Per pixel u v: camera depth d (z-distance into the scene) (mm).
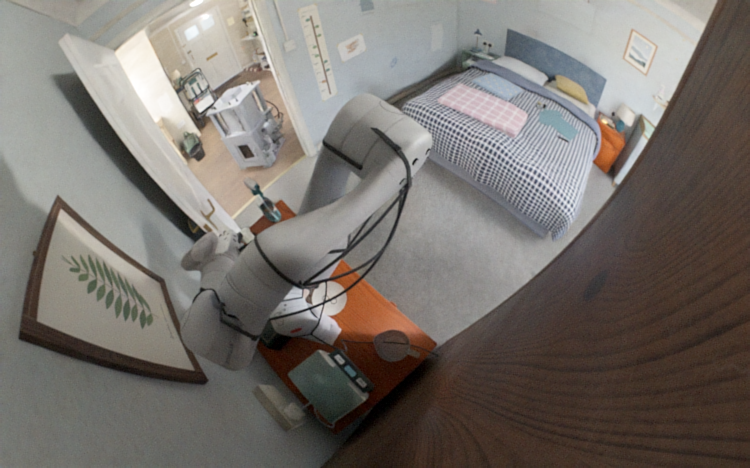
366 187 250
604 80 1397
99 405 85
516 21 1761
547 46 1698
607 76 1360
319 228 248
